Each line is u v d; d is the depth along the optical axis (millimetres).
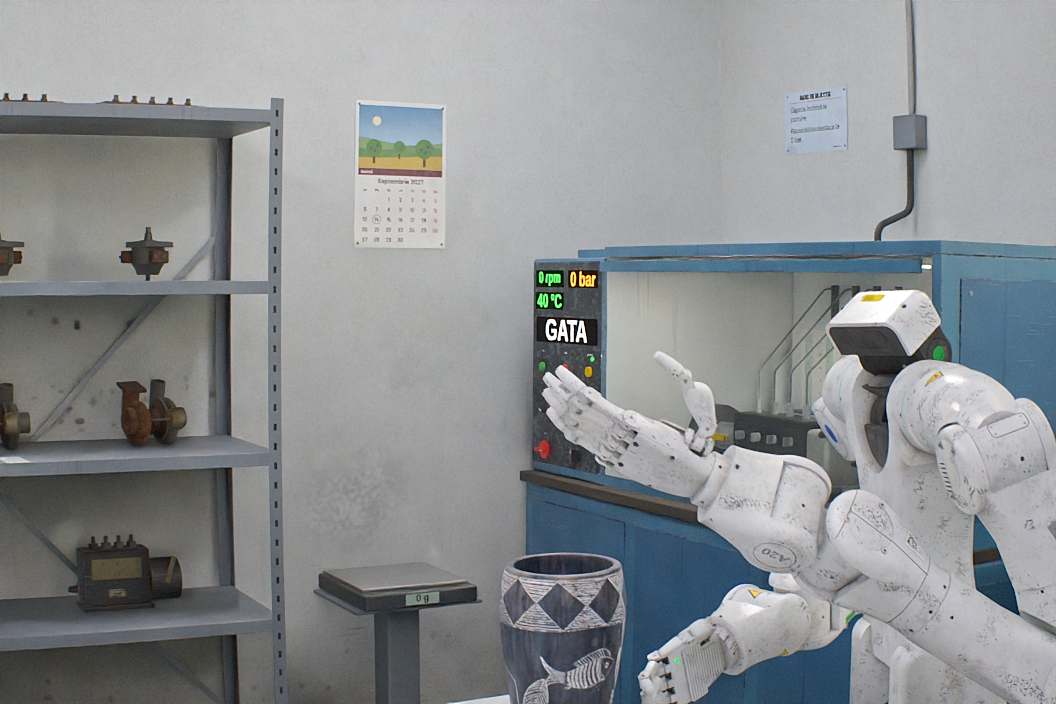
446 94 4377
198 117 3518
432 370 4396
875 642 1685
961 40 3882
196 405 4034
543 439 4336
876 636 1680
